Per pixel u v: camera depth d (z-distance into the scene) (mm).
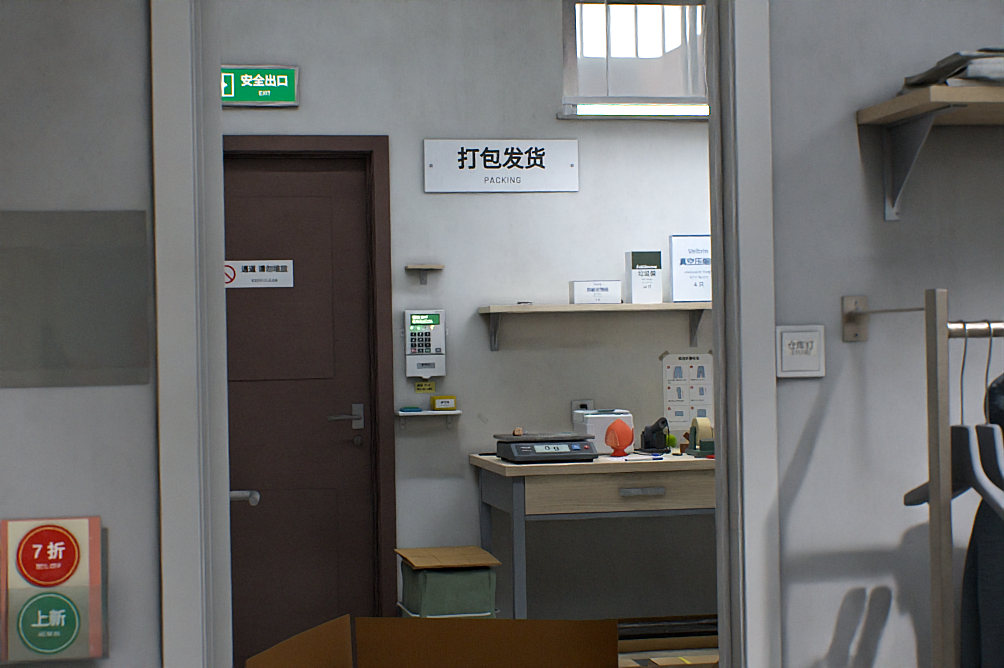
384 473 7091
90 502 2897
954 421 3167
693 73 7391
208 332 3057
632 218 7295
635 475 6550
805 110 3120
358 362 7159
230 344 7065
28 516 2879
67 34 2895
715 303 3153
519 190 7198
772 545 3090
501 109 7199
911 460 3152
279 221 7102
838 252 3129
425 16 7146
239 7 7013
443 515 7147
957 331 2803
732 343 3105
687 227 7336
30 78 2884
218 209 3061
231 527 7061
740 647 3093
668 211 7322
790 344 3099
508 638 4070
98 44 2903
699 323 7252
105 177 2904
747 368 3084
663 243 7317
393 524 7097
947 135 3167
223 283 3062
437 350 7108
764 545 3087
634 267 7120
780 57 3112
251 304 7080
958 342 3169
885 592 3141
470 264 7173
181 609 2908
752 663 3082
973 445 2777
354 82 7093
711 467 6569
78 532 2885
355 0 7096
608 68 7326
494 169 7180
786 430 3110
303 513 7112
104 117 2905
